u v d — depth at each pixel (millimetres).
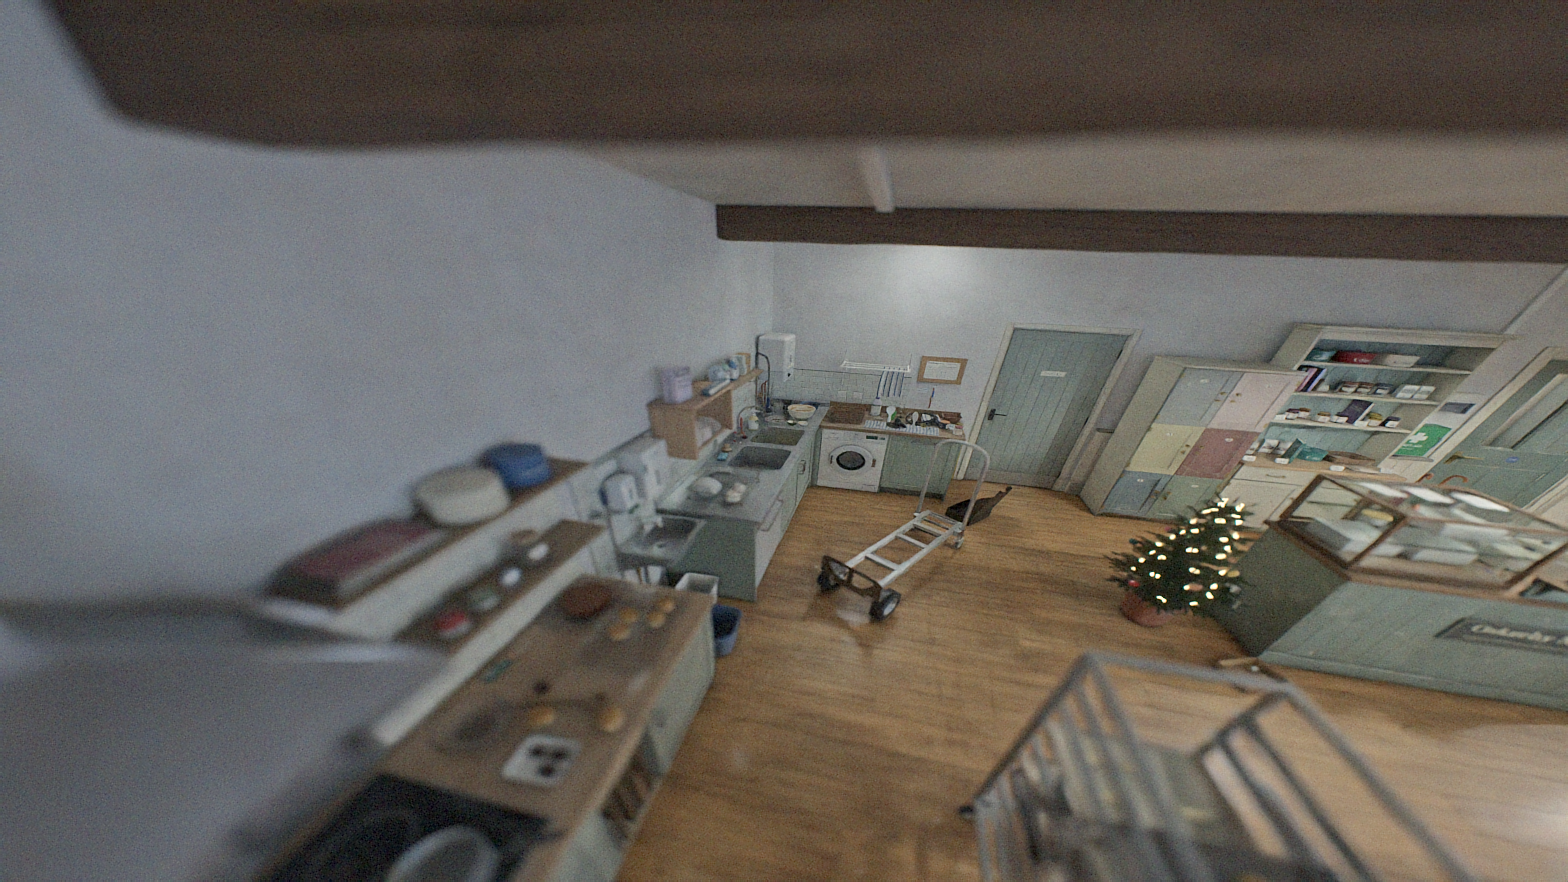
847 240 2551
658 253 2098
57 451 653
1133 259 3339
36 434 634
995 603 2938
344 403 989
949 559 3378
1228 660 2487
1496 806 1876
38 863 447
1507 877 1646
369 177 957
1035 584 3137
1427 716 2266
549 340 1539
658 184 1995
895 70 447
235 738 574
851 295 3895
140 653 565
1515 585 2113
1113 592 3087
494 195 1243
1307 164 1304
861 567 3246
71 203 627
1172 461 3635
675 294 2324
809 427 3937
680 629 1684
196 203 735
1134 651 2597
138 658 562
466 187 1163
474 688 1421
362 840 1038
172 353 740
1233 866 937
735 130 578
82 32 585
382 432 1075
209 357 781
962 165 1472
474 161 1171
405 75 537
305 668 654
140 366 711
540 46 496
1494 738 2166
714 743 2003
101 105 636
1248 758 2029
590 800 1136
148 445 733
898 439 3966
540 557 1479
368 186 958
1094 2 400
